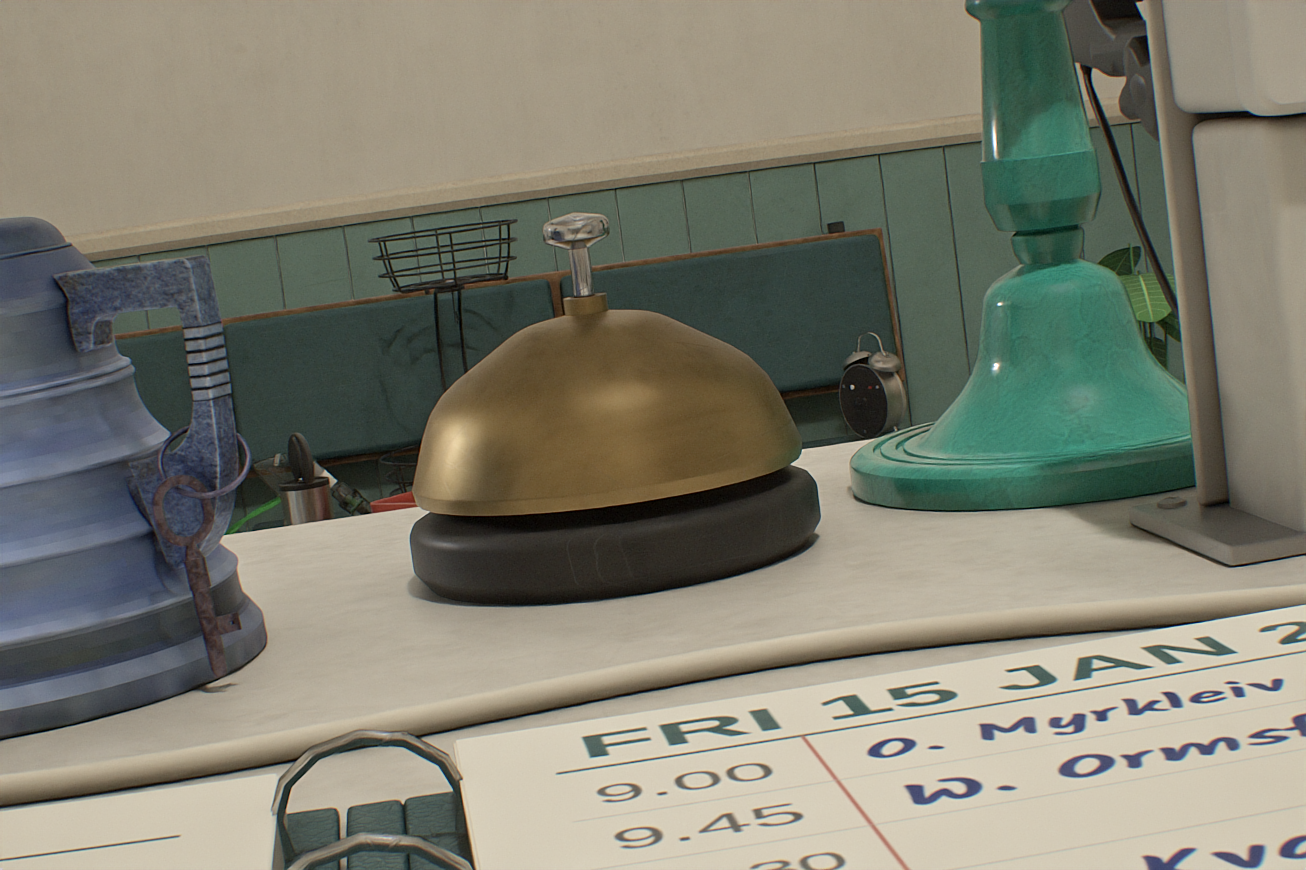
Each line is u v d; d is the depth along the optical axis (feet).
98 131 12.704
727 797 0.972
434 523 1.688
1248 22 1.392
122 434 1.508
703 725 1.091
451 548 1.635
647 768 1.031
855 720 1.065
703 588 1.592
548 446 1.600
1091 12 4.343
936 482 1.756
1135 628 1.322
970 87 13.385
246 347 12.596
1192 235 1.547
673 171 13.124
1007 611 1.336
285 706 1.401
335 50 12.849
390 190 12.937
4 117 12.621
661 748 1.060
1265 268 1.446
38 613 1.423
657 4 13.081
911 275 13.418
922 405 13.502
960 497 1.745
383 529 2.008
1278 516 1.481
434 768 1.220
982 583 1.493
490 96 12.998
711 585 1.599
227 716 1.393
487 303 12.768
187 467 1.470
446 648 1.507
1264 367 1.470
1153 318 12.256
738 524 1.612
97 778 1.243
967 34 13.352
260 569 1.887
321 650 1.548
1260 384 1.481
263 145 12.843
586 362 1.633
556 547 1.592
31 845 1.035
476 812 0.995
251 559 1.941
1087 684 1.072
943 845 0.873
